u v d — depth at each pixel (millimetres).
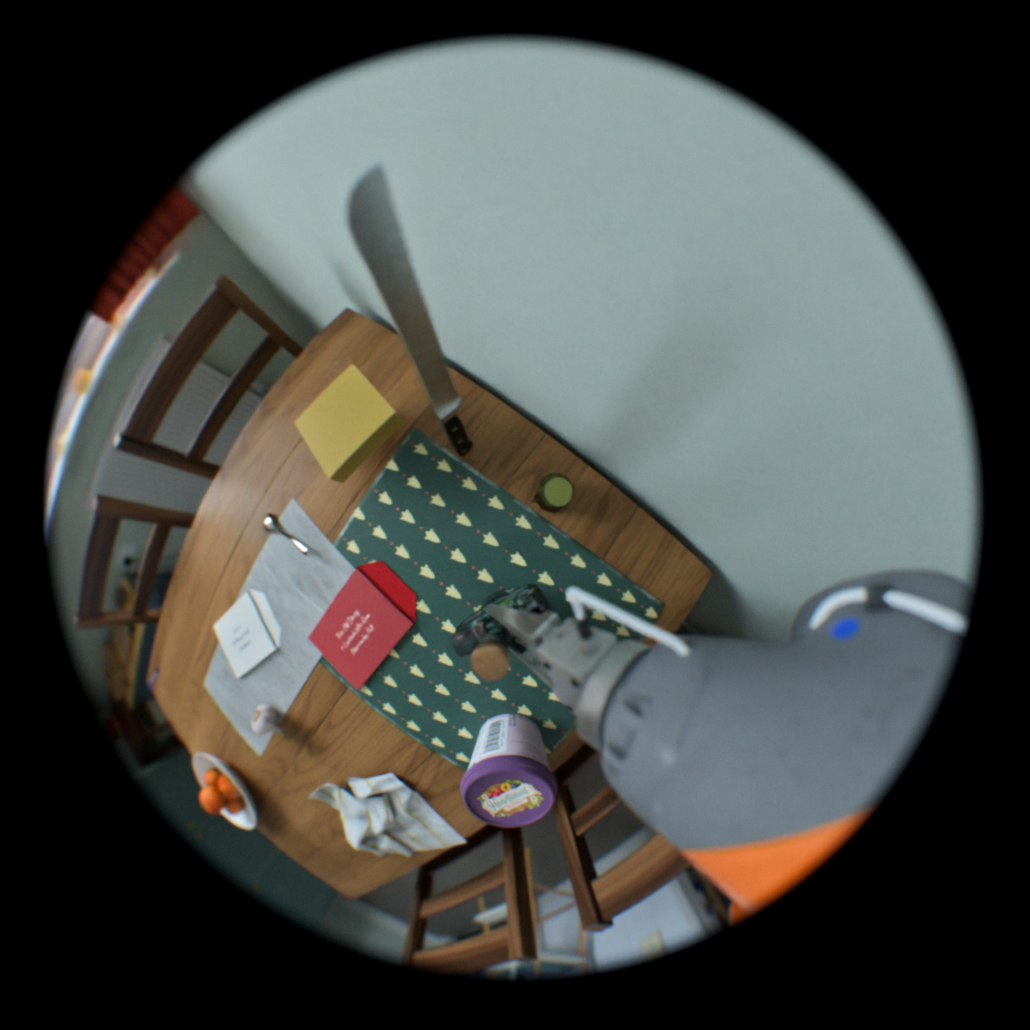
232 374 854
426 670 329
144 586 338
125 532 611
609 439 308
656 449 256
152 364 452
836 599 65
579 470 363
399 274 105
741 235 64
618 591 342
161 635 320
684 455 230
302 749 305
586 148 66
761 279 73
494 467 364
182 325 515
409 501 358
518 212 120
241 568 345
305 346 1129
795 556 198
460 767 307
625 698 100
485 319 255
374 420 288
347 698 321
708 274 91
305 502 359
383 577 343
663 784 62
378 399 291
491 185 108
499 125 67
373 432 286
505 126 67
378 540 352
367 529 354
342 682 324
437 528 354
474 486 360
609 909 133
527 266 161
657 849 176
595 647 133
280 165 123
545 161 81
